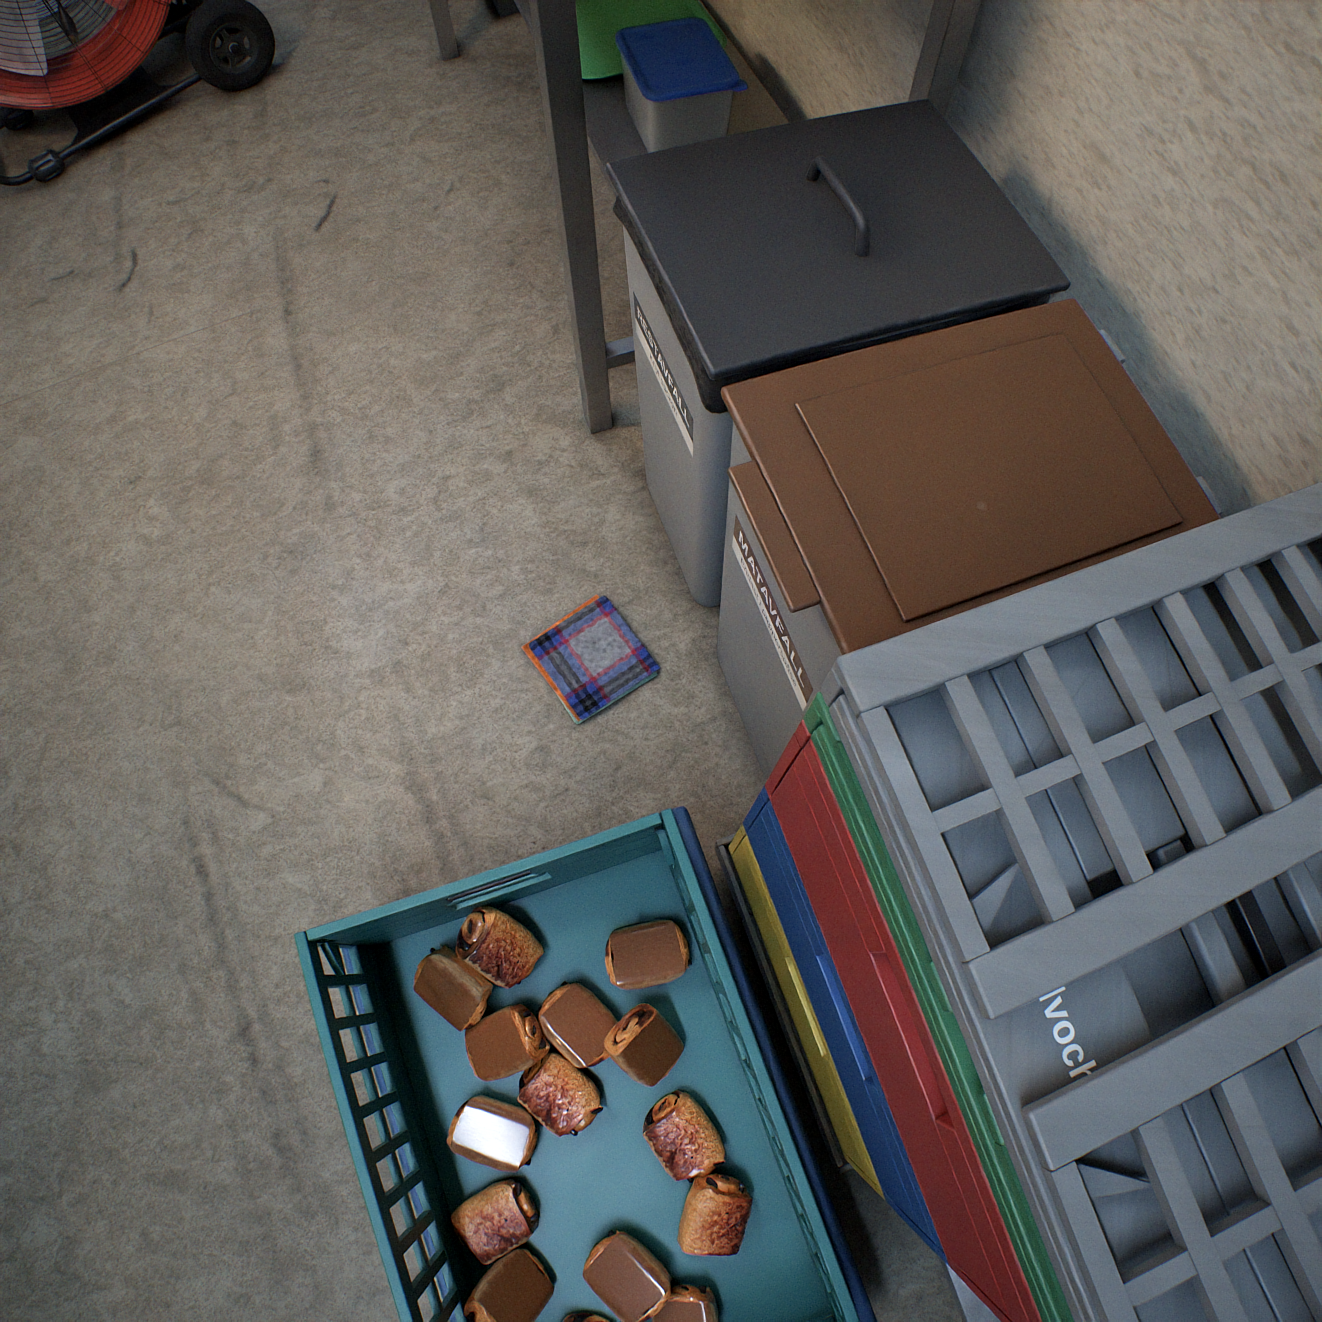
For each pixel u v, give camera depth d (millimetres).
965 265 791
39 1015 1118
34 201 1716
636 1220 883
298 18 1931
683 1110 892
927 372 738
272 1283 999
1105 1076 330
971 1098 400
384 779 1244
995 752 384
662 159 846
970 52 970
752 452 716
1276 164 649
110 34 1744
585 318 1182
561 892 1015
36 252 1655
